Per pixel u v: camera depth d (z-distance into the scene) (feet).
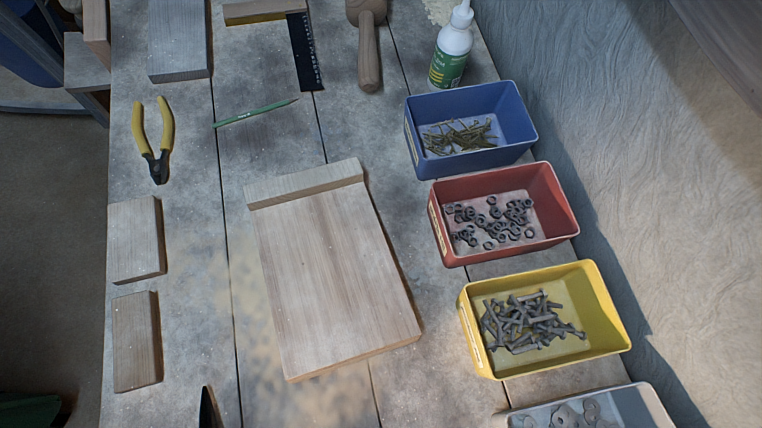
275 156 1.950
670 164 1.262
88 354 4.291
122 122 1.998
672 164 1.255
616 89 1.414
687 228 1.248
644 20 1.272
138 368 1.515
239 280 1.712
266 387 1.557
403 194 1.891
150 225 1.733
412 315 1.541
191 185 1.878
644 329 1.496
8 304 4.476
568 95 1.669
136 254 1.682
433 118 1.997
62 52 4.822
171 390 1.544
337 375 1.580
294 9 2.252
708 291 1.232
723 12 0.996
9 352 4.298
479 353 1.470
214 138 1.979
